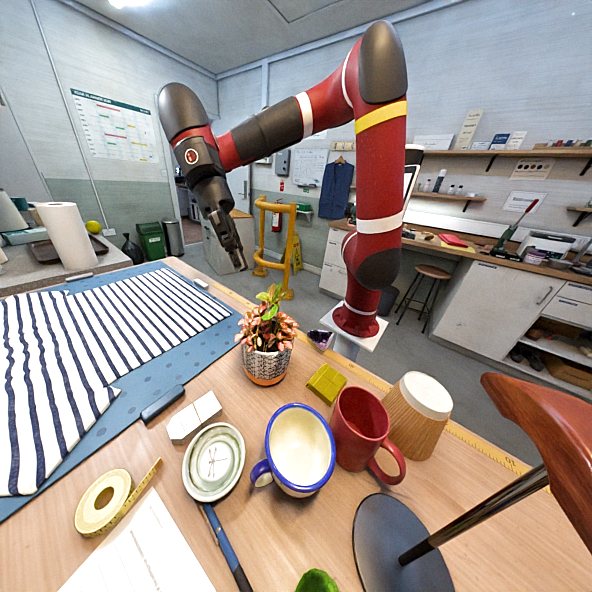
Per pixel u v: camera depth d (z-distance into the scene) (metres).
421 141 1.828
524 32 1.432
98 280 0.748
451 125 1.798
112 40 2.257
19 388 0.376
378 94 0.353
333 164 2.492
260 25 2.064
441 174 1.853
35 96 1.982
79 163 2.363
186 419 0.344
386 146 0.383
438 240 1.876
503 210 1.765
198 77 3.051
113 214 2.772
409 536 0.257
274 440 0.319
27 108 1.968
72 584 0.213
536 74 1.455
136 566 0.225
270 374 0.404
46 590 0.209
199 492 0.267
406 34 1.794
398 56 0.339
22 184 1.745
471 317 1.713
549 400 0.118
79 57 2.115
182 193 5.753
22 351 0.447
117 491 0.264
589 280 1.258
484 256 1.526
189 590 0.215
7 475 0.274
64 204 0.727
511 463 0.342
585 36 1.301
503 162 1.679
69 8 1.972
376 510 0.275
